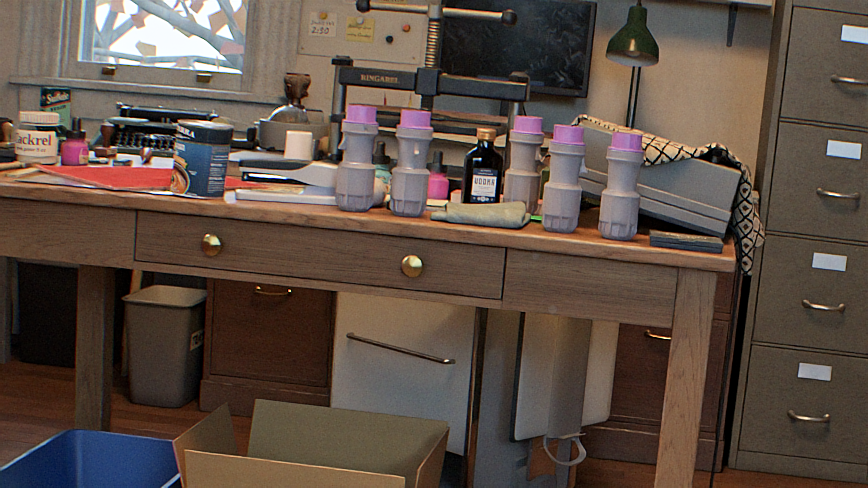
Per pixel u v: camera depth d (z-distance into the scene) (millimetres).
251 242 2299
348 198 2293
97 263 2312
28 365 4397
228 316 4061
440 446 2563
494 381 3192
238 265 2307
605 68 4588
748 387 4129
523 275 2305
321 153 2755
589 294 2310
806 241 4035
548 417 3212
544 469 3318
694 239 2292
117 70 4641
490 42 4346
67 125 4516
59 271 4345
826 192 3966
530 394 3141
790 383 4124
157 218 2292
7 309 4352
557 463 3226
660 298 2309
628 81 4596
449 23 4335
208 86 4650
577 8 4318
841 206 4012
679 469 2364
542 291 2310
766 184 4003
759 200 4082
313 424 2696
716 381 4074
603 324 3307
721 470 4157
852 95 3944
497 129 2625
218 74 4641
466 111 4626
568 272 2303
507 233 2261
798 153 3982
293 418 2696
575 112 4621
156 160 2814
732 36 4557
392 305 3235
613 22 4556
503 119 3639
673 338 2317
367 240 2295
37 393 4094
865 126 3962
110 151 2784
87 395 2918
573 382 3232
